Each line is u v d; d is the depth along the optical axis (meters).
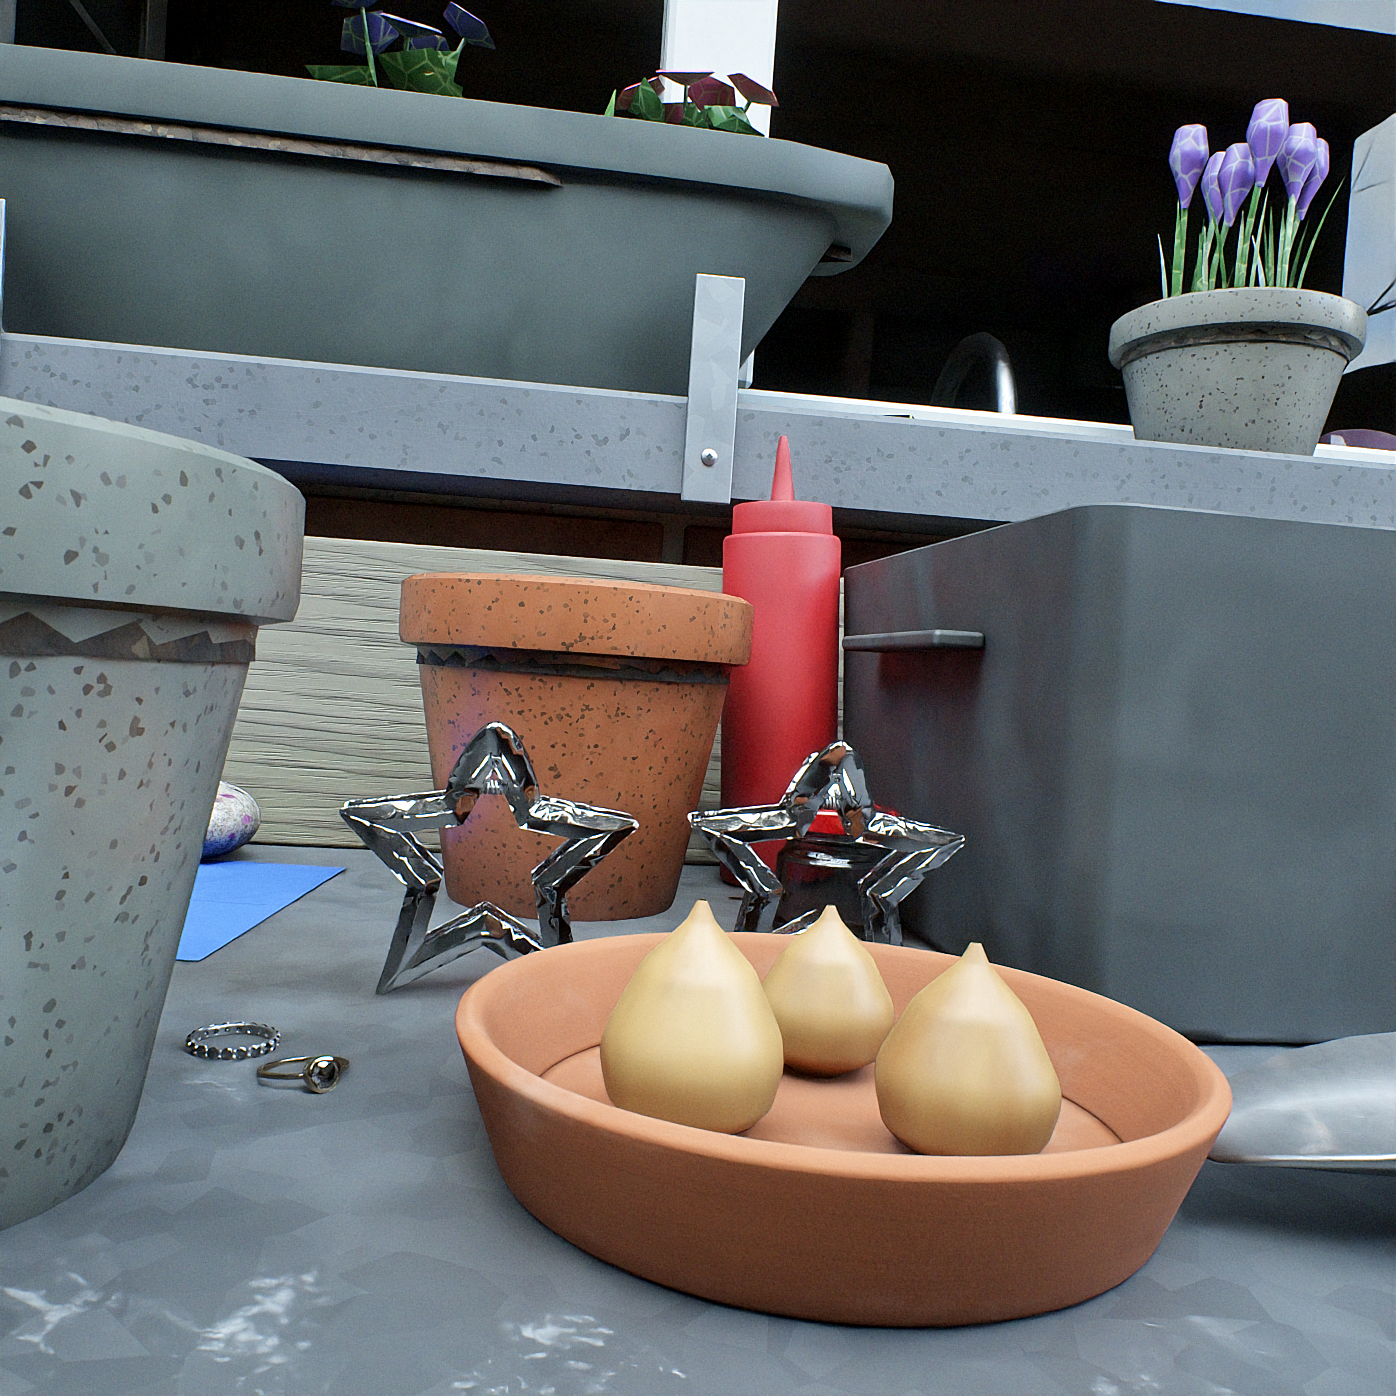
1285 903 0.338
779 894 0.355
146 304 0.574
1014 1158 0.172
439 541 0.613
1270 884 0.337
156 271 0.571
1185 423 0.661
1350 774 0.337
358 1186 0.215
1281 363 0.637
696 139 0.583
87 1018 0.195
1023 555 0.362
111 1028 0.202
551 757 0.436
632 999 0.223
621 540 0.624
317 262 0.578
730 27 0.729
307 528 0.605
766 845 0.538
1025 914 0.358
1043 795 0.347
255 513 0.198
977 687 0.396
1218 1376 0.173
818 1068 0.262
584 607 0.421
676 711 0.450
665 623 0.431
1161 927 0.333
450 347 0.592
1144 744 0.327
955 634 0.388
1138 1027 0.255
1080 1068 0.264
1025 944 0.358
